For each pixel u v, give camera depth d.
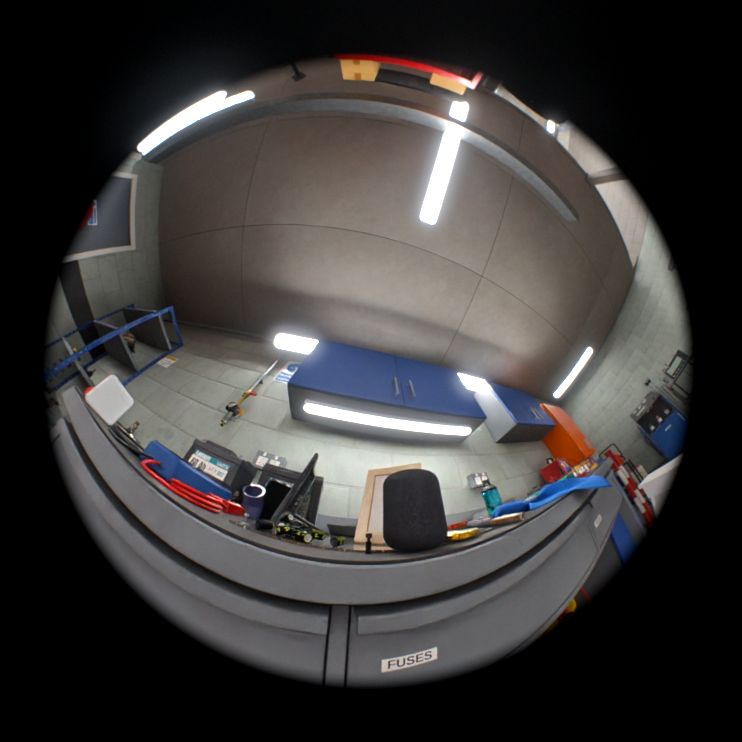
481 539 0.098
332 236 1.052
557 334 1.362
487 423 1.176
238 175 0.566
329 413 0.739
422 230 0.993
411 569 0.072
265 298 1.357
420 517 0.125
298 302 1.395
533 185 0.431
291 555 0.070
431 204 0.790
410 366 1.129
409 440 0.935
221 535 0.059
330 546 0.122
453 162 0.564
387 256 1.147
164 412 0.533
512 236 0.869
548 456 0.943
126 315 0.605
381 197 0.846
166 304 1.239
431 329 1.517
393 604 0.053
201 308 1.356
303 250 1.113
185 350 1.011
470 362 1.719
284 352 1.316
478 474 0.733
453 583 0.057
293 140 0.445
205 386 0.816
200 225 0.783
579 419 1.616
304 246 1.092
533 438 1.066
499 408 1.089
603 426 1.065
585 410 1.525
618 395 0.875
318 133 0.429
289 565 0.061
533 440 1.094
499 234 0.892
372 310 1.436
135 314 0.628
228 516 0.134
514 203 0.665
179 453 0.434
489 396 1.234
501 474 0.781
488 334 1.495
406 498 0.147
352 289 1.326
